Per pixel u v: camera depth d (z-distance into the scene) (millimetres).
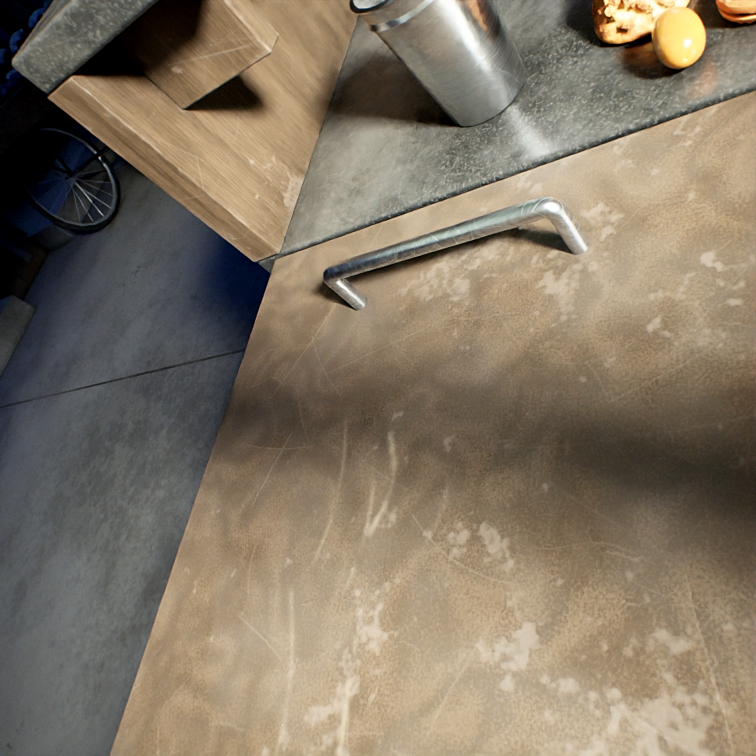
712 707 188
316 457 346
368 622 275
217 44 374
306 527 325
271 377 408
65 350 3283
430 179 407
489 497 268
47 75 367
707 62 312
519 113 384
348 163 484
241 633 316
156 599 1849
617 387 257
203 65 390
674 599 208
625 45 355
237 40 369
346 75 564
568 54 383
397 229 403
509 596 242
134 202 3780
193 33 371
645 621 210
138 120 397
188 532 382
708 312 249
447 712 235
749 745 179
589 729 204
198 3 353
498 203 356
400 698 249
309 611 297
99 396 2761
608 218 302
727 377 232
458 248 358
